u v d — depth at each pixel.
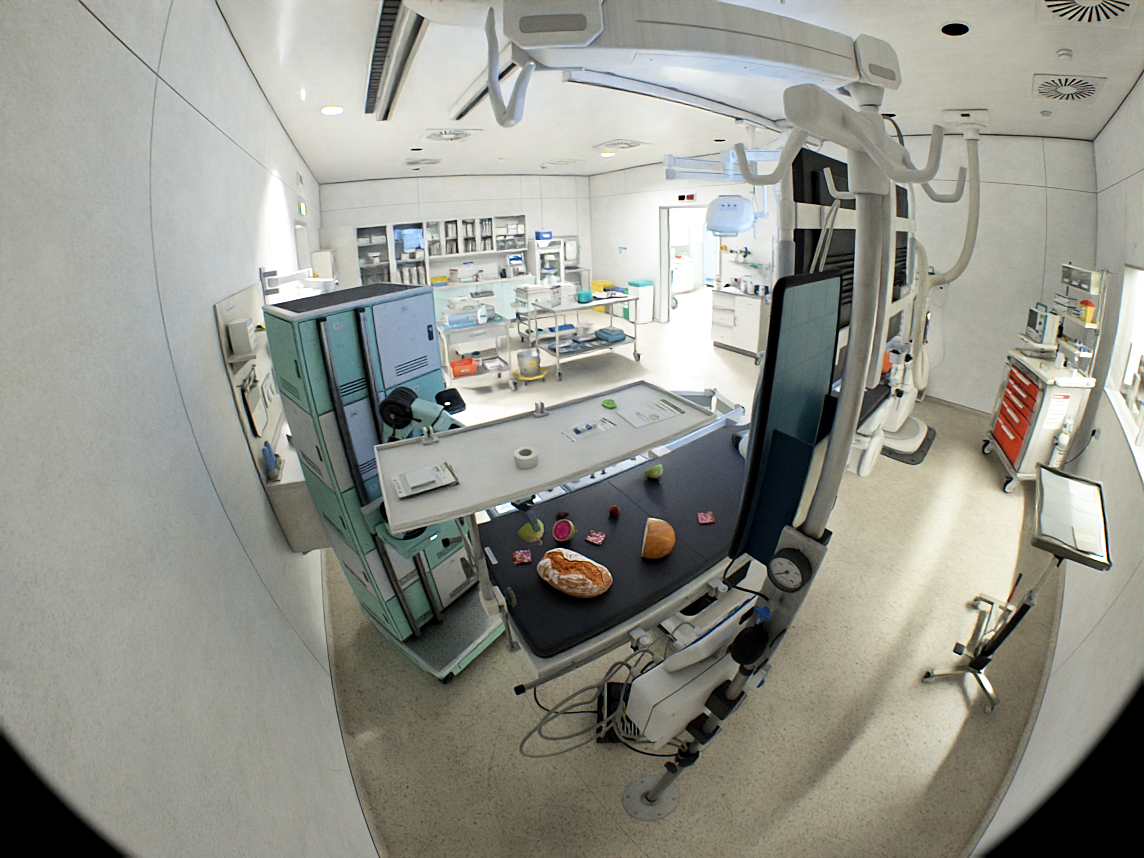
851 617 1.267
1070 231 1.522
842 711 0.780
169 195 0.831
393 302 1.307
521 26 1.006
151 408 0.639
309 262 4.477
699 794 0.624
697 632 0.574
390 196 7.021
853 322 0.289
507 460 0.778
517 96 1.229
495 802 0.660
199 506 0.748
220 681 0.426
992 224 2.376
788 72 1.106
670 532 1.098
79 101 0.328
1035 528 0.533
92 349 0.432
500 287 7.737
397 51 1.716
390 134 3.775
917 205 3.165
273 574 1.098
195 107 0.958
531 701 1.170
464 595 1.661
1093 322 1.023
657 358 5.567
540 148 5.360
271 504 1.379
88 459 0.349
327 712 0.857
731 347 5.630
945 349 3.026
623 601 0.947
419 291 1.397
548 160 6.466
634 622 0.913
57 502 0.228
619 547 1.176
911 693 0.678
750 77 2.397
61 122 0.288
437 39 1.824
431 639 1.367
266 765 0.333
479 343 5.860
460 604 1.599
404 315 1.350
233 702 0.414
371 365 1.214
